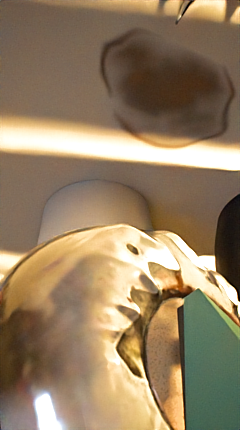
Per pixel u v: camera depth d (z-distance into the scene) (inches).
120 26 15.94
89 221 18.22
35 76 16.80
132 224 18.46
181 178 19.11
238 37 16.18
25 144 18.20
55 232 18.40
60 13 15.67
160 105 17.43
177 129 17.98
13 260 21.18
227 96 17.31
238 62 16.65
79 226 18.17
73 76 16.83
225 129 18.01
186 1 15.04
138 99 17.33
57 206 18.91
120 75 16.84
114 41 16.17
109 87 17.07
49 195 19.42
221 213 19.80
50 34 16.03
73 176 18.98
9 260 21.17
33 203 19.61
